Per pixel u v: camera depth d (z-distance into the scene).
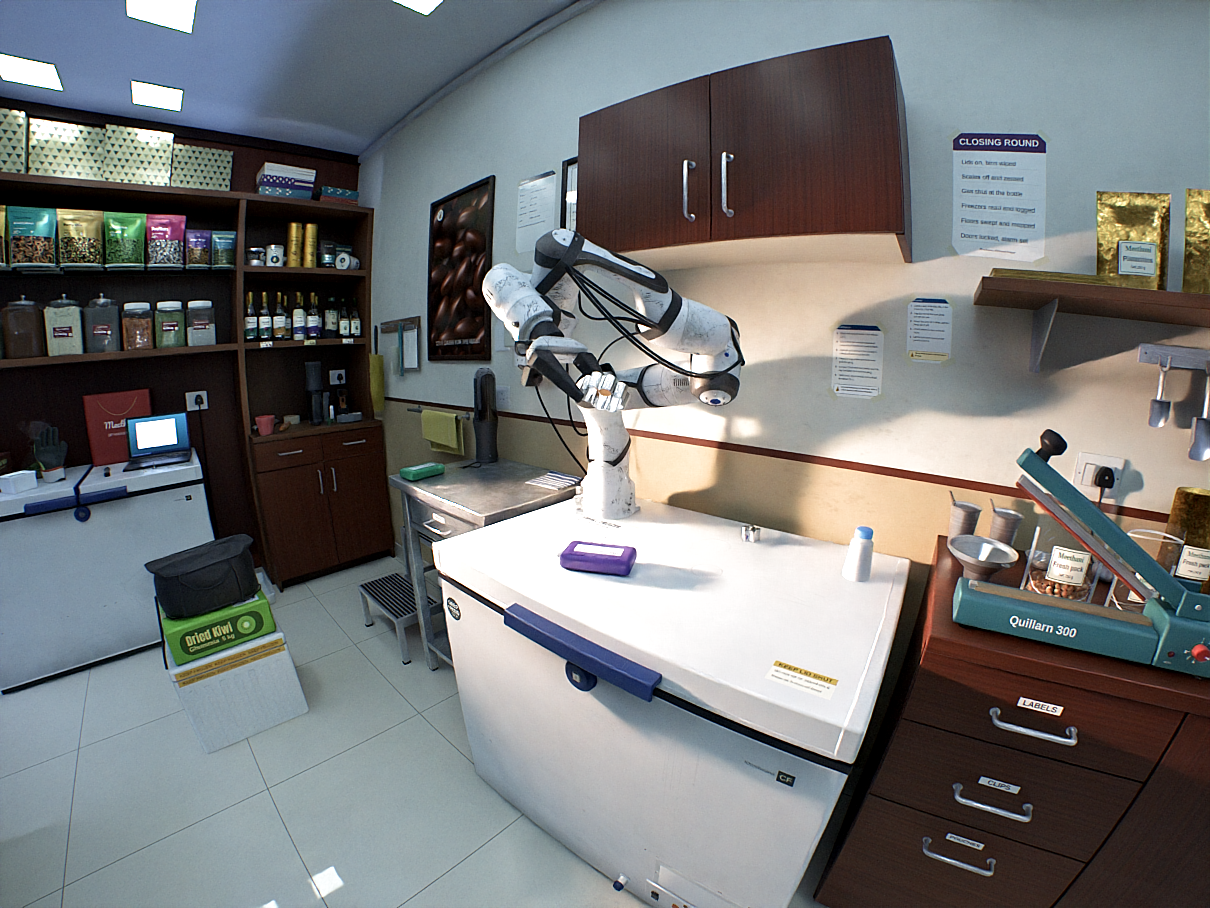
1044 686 0.482
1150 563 0.413
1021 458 0.528
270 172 1.900
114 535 1.345
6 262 1.087
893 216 0.698
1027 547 0.828
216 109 1.566
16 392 1.265
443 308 2.024
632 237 1.047
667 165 0.954
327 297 2.569
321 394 2.364
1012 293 0.648
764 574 0.928
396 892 0.810
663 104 0.925
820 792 0.528
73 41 0.872
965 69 0.711
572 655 0.737
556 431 1.568
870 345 1.002
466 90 1.751
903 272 0.921
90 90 1.127
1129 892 0.378
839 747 0.498
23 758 0.796
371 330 2.577
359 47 1.401
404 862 0.898
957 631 0.574
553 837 1.041
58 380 1.414
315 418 2.341
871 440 1.038
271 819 0.921
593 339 1.518
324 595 2.225
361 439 2.493
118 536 1.359
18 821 0.632
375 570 2.582
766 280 1.134
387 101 1.884
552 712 0.871
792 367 1.134
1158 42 0.461
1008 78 0.662
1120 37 0.500
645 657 0.680
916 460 0.976
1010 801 0.509
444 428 2.036
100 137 1.303
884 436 1.017
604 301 1.465
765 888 0.606
